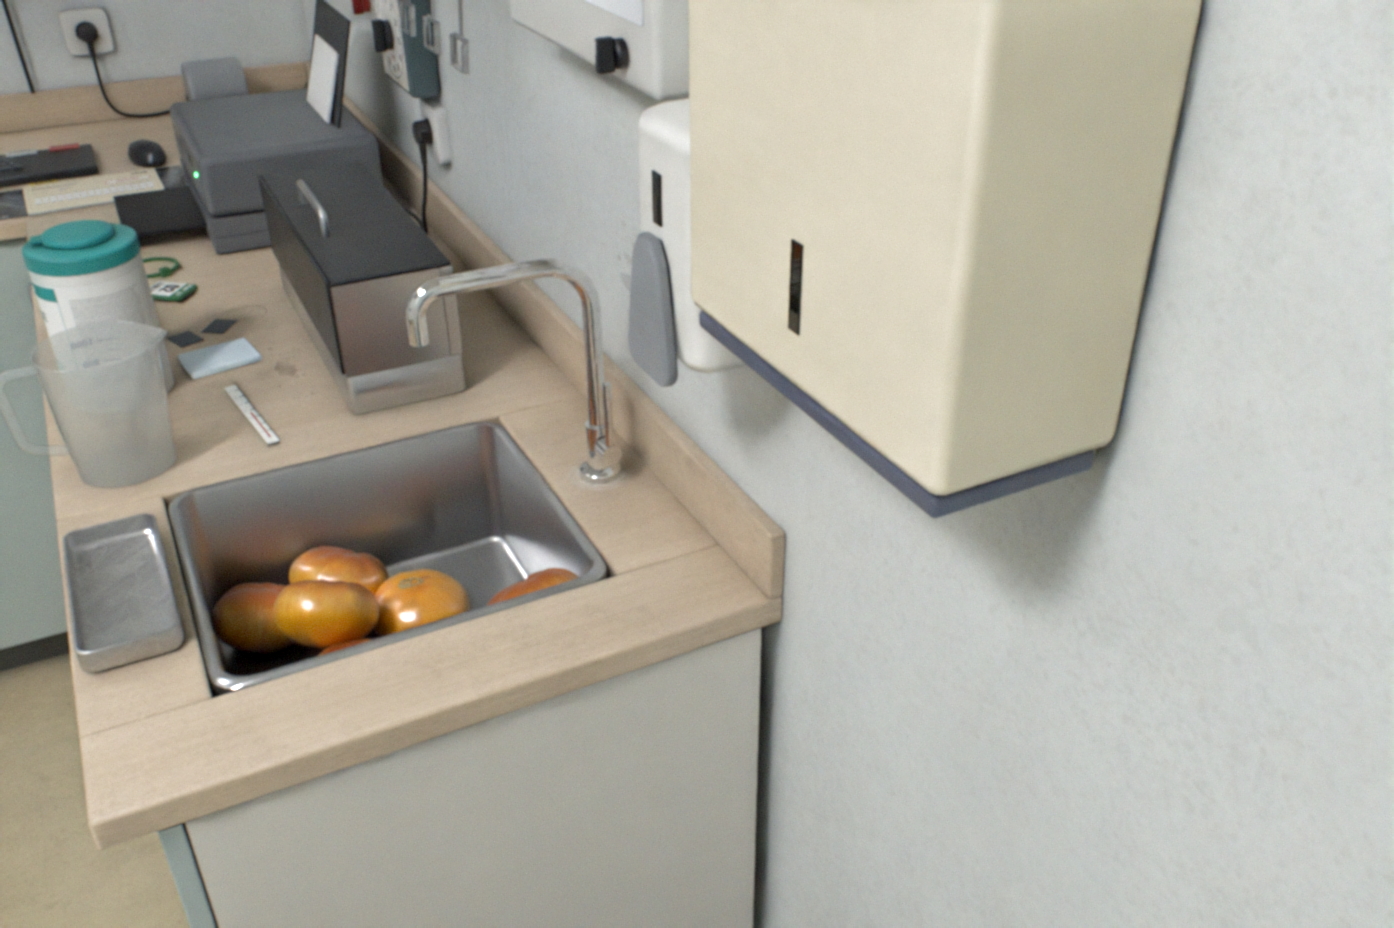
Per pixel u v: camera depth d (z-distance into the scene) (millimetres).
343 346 1333
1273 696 607
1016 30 499
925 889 989
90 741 942
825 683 1063
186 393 1430
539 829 1098
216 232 1778
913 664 918
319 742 940
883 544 915
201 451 1316
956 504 630
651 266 898
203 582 1287
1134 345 634
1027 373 599
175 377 1465
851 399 661
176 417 1381
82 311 1320
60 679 2341
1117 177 564
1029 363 596
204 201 1765
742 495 1109
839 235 631
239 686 998
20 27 2285
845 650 1013
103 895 1910
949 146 533
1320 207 518
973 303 559
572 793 1096
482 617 1071
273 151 1765
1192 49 557
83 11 2305
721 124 718
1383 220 493
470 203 1713
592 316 1172
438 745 995
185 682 1000
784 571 1082
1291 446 561
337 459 1303
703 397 1149
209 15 2422
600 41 957
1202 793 670
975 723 861
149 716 968
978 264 550
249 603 1218
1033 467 638
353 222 1450
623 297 1272
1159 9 529
